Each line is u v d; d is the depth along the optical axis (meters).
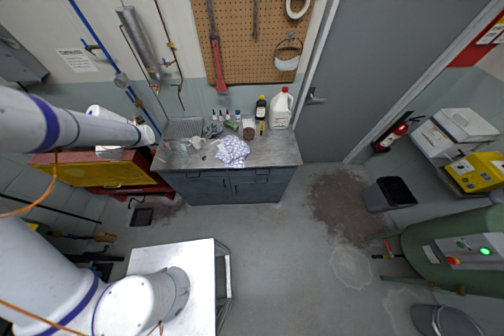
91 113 0.717
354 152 1.901
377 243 1.586
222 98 1.123
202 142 1.177
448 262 0.810
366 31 0.925
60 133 0.340
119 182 1.301
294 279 1.443
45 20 0.802
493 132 0.963
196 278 0.702
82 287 0.435
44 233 0.970
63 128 0.344
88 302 0.437
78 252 1.566
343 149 1.907
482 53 0.993
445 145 1.077
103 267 1.510
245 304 1.357
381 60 1.064
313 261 1.516
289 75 1.055
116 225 1.746
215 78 1.007
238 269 1.496
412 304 1.330
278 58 0.965
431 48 1.012
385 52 1.023
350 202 1.822
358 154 1.917
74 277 0.427
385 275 1.443
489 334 1.053
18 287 0.333
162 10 0.784
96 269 1.503
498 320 1.013
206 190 1.415
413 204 1.428
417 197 1.456
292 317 1.305
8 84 1.068
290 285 1.420
